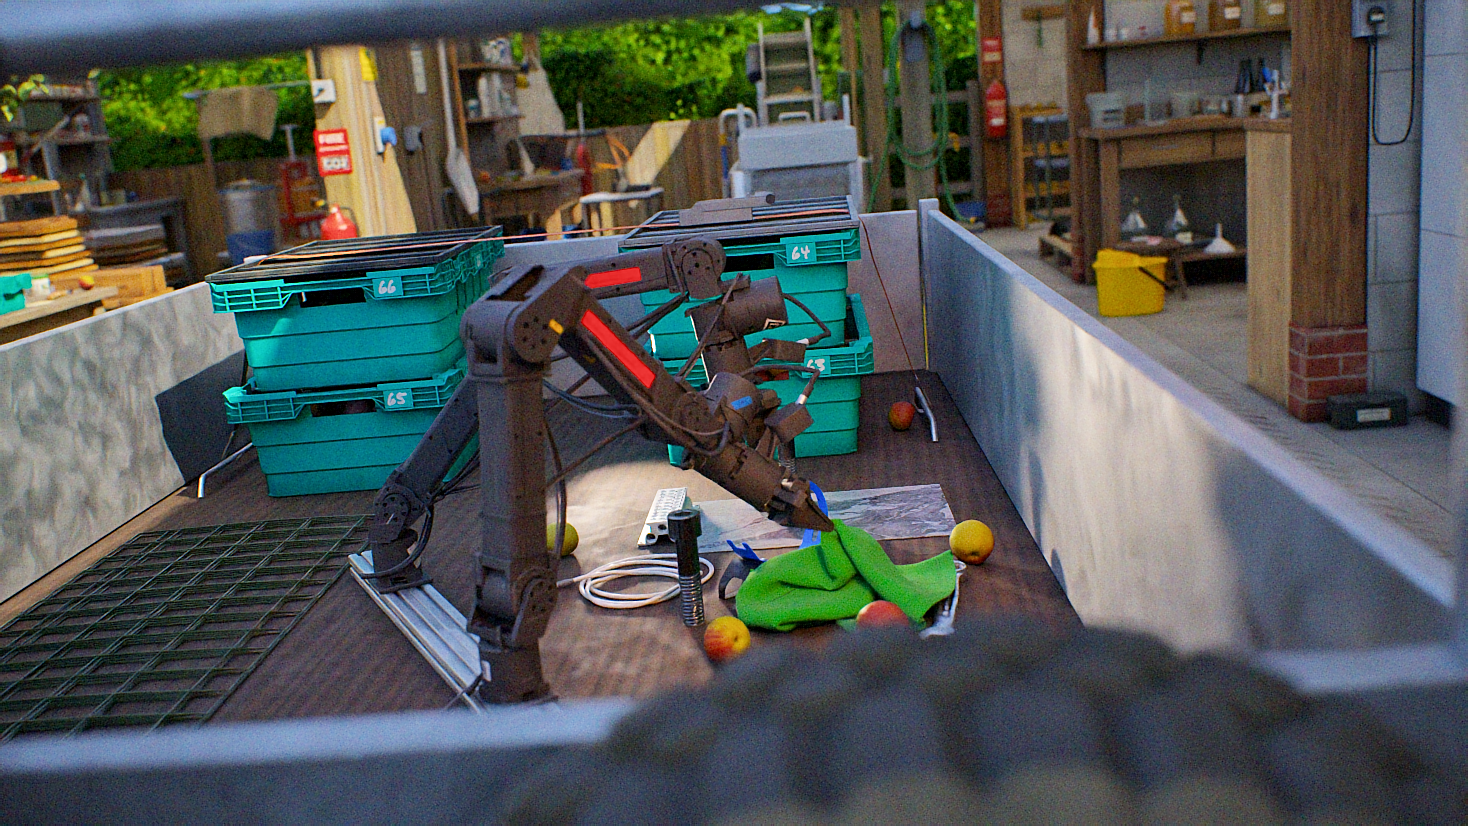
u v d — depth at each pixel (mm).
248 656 1700
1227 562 989
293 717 1507
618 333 1455
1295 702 435
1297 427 4627
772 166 6529
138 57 517
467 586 1887
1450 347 4340
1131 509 1273
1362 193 4494
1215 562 1019
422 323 2364
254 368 2398
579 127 12349
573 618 1730
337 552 2071
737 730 417
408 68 7501
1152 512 1196
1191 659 462
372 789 576
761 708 438
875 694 415
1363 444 4359
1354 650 766
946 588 1667
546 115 11617
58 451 2159
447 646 1603
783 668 440
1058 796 358
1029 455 1833
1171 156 7492
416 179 7494
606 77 12177
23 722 1531
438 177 7972
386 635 1729
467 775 573
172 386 2568
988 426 2219
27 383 2088
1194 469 1055
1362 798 369
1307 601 834
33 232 7010
